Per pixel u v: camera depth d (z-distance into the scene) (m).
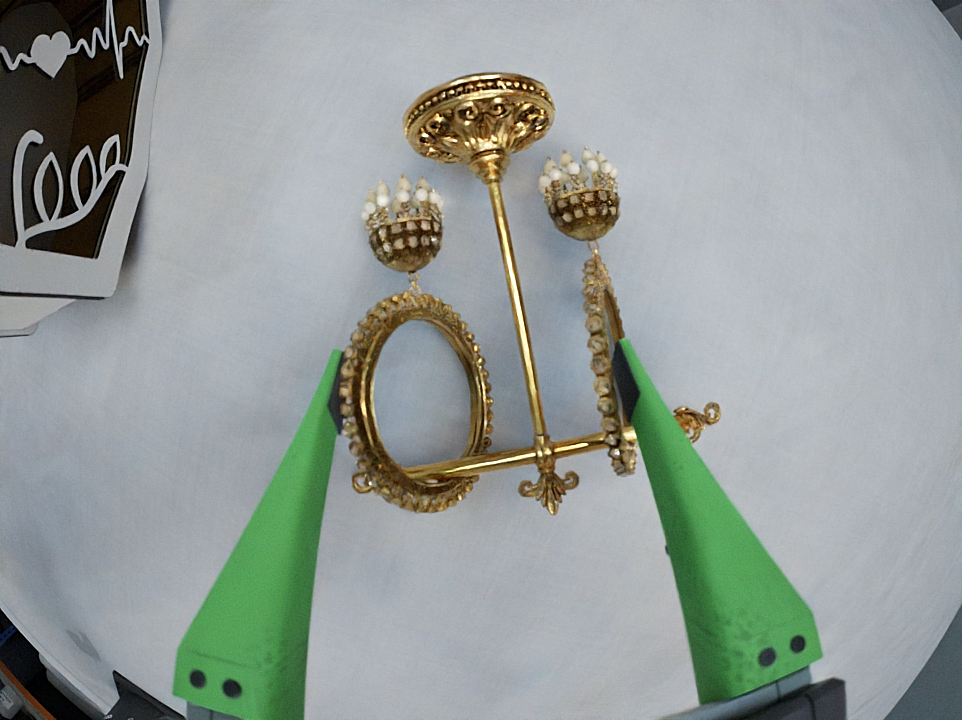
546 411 0.197
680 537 0.093
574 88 0.185
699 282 0.196
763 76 0.189
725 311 0.198
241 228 0.182
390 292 0.189
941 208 0.205
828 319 0.203
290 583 0.081
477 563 0.202
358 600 0.201
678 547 0.094
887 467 0.217
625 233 0.192
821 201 0.197
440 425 0.195
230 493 0.192
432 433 0.195
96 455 0.185
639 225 0.192
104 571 0.191
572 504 0.202
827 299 0.202
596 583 0.207
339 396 0.128
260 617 0.072
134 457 0.187
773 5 0.184
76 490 0.186
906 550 0.230
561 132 0.187
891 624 0.241
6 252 0.078
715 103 0.189
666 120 0.189
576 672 0.212
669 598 0.211
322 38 0.175
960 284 0.212
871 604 0.232
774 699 0.058
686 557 0.089
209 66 0.171
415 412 0.194
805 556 0.217
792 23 0.186
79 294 0.124
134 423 0.186
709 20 0.184
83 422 0.183
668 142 0.190
